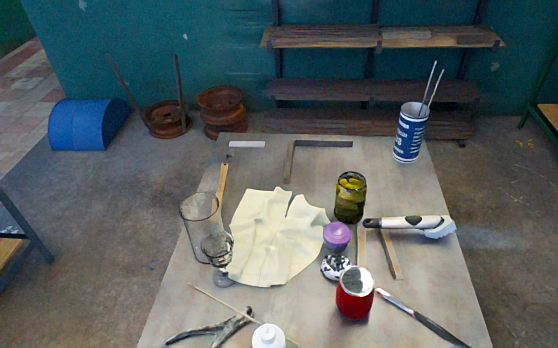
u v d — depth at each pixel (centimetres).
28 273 204.5
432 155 266.5
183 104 310.8
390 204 117.6
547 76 275.7
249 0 262.0
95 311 185.4
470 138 279.8
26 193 254.8
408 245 105.2
